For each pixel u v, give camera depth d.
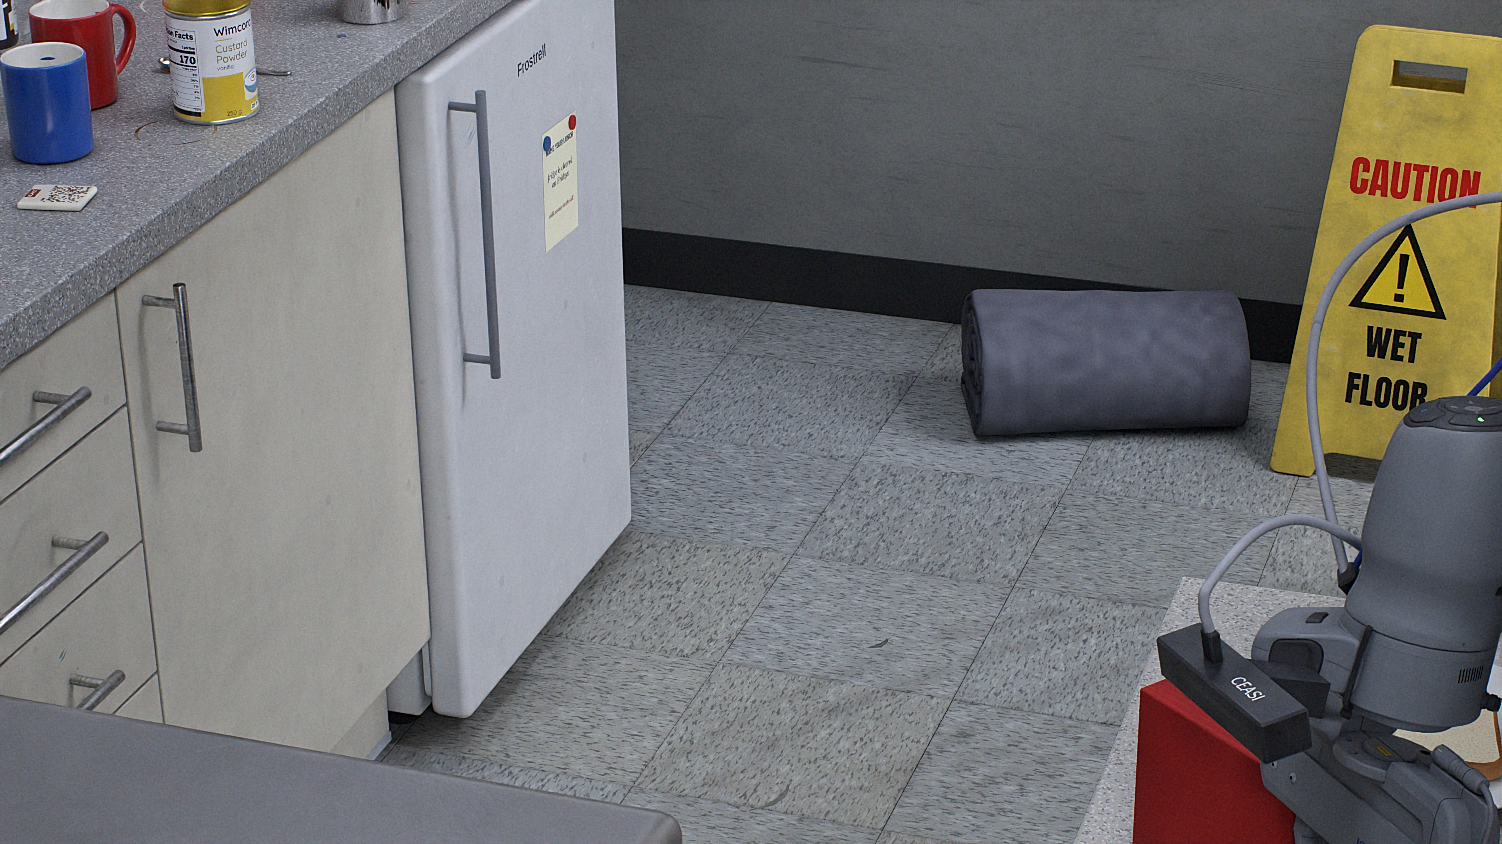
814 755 3.482
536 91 3.430
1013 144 4.498
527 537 3.584
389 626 3.321
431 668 3.469
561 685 3.638
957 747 3.495
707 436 4.285
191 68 2.812
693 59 4.613
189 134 2.811
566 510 3.701
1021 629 3.754
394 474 3.281
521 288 3.463
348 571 3.198
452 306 3.276
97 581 2.684
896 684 3.631
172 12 2.794
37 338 2.456
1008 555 3.937
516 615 3.582
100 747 0.365
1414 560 1.619
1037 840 3.313
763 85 4.592
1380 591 1.641
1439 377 4.047
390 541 3.294
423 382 3.303
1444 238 4.017
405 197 3.211
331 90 2.926
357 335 3.143
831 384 4.446
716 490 4.125
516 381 3.485
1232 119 4.368
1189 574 3.883
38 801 0.353
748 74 4.593
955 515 4.046
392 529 3.295
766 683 3.637
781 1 4.524
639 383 4.458
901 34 4.483
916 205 4.592
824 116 4.580
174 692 2.851
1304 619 1.695
